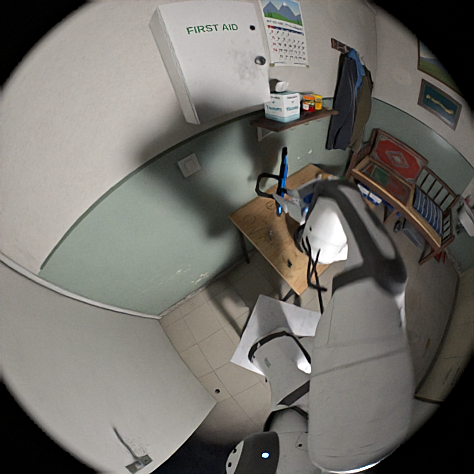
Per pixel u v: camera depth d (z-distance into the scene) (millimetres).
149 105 344
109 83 218
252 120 577
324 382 74
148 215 625
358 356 68
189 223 804
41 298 340
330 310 127
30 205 236
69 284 522
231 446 505
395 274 83
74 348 358
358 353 70
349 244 142
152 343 971
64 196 334
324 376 79
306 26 234
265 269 1445
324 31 251
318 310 1121
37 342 182
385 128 1035
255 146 698
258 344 341
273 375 248
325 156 1136
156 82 299
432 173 676
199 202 750
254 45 239
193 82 277
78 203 388
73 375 240
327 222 234
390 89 602
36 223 282
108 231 541
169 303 1282
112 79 214
